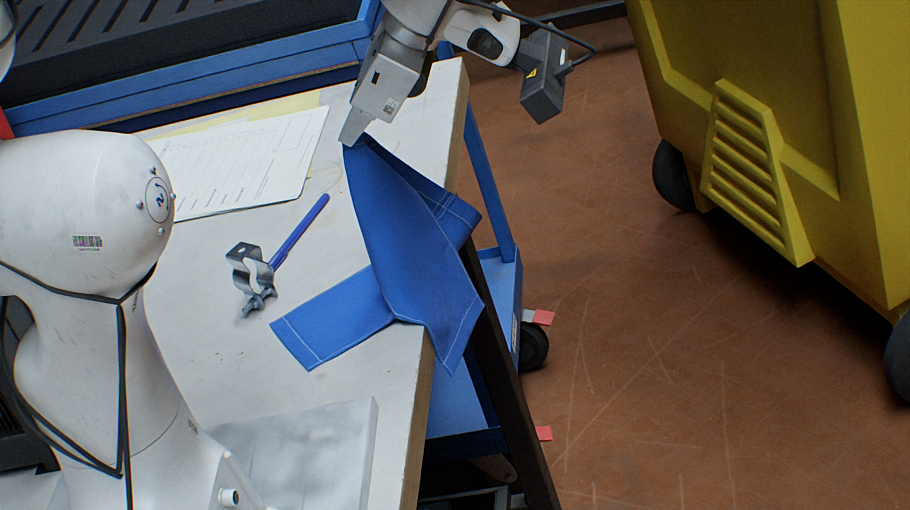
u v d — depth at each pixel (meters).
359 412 1.258
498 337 1.969
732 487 2.271
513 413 2.044
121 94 1.910
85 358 0.999
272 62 1.872
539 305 2.820
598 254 2.906
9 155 0.948
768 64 2.241
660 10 2.554
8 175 0.936
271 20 1.852
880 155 2.044
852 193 2.124
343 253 1.515
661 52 2.620
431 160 1.626
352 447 1.221
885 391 2.346
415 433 1.264
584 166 3.199
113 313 0.987
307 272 1.504
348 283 1.460
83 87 1.924
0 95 1.938
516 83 3.616
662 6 2.537
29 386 1.020
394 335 1.369
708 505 2.254
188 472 1.084
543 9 3.936
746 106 2.351
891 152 2.050
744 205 2.476
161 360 1.074
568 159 3.243
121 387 0.963
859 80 1.970
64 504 1.263
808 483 2.228
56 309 0.961
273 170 1.703
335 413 1.266
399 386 1.302
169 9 1.909
